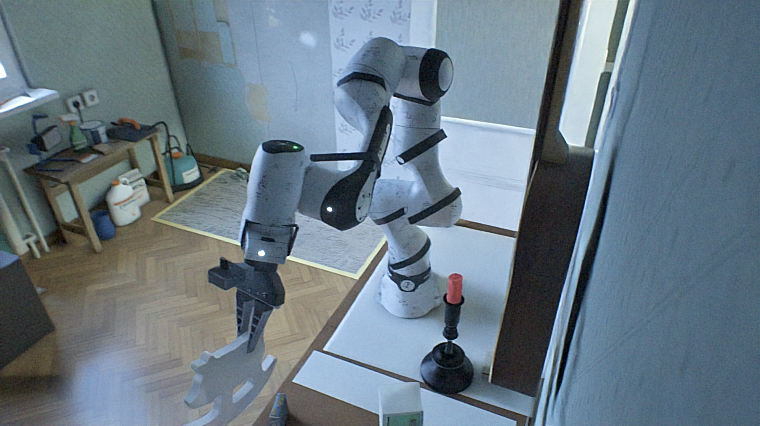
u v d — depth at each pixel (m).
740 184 0.173
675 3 0.504
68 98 2.936
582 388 0.528
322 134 3.347
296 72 3.185
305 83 3.199
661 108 0.424
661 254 0.280
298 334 2.443
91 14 2.983
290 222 0.837
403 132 1.203
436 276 1.564
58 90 2.899
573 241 0.799
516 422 1.142
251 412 2.087
